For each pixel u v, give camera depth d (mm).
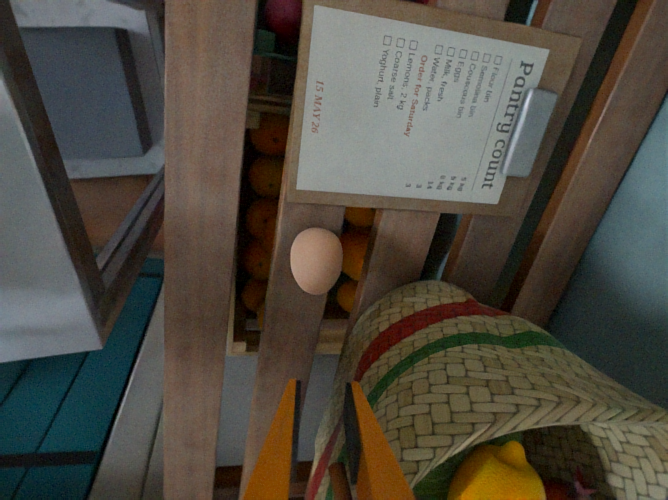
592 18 297
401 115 298
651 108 344
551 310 436
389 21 266
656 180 347
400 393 245
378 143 304
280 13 518
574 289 420
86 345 404
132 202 1128
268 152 597
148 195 718
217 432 419
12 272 355
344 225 710
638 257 357
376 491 96
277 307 361
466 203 345
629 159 364
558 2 287
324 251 296
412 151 313
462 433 198
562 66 306
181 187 293
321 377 831
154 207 664
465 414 206
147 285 1003
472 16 276
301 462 544
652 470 273
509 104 311
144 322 876
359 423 121
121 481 565
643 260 352
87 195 1095
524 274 410
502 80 301
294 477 115
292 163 298
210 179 295
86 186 1083
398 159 313
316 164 302
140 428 645
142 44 836
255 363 831
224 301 346
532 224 486
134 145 831
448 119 306
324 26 260
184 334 354
